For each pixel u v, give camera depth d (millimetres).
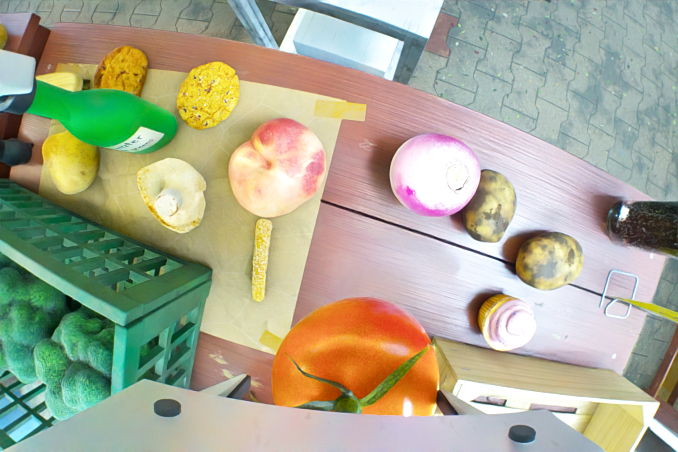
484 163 345
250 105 351
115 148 300
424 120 344
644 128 1122
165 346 279
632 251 343
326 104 347
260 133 279
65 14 1199
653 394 986
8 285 269
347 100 346
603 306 350
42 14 1203
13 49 318
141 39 350
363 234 357
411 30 525
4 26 316
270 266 364
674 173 1128
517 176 344
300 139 280
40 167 370
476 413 95
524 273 319
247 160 285
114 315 199
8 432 255
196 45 348
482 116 341
